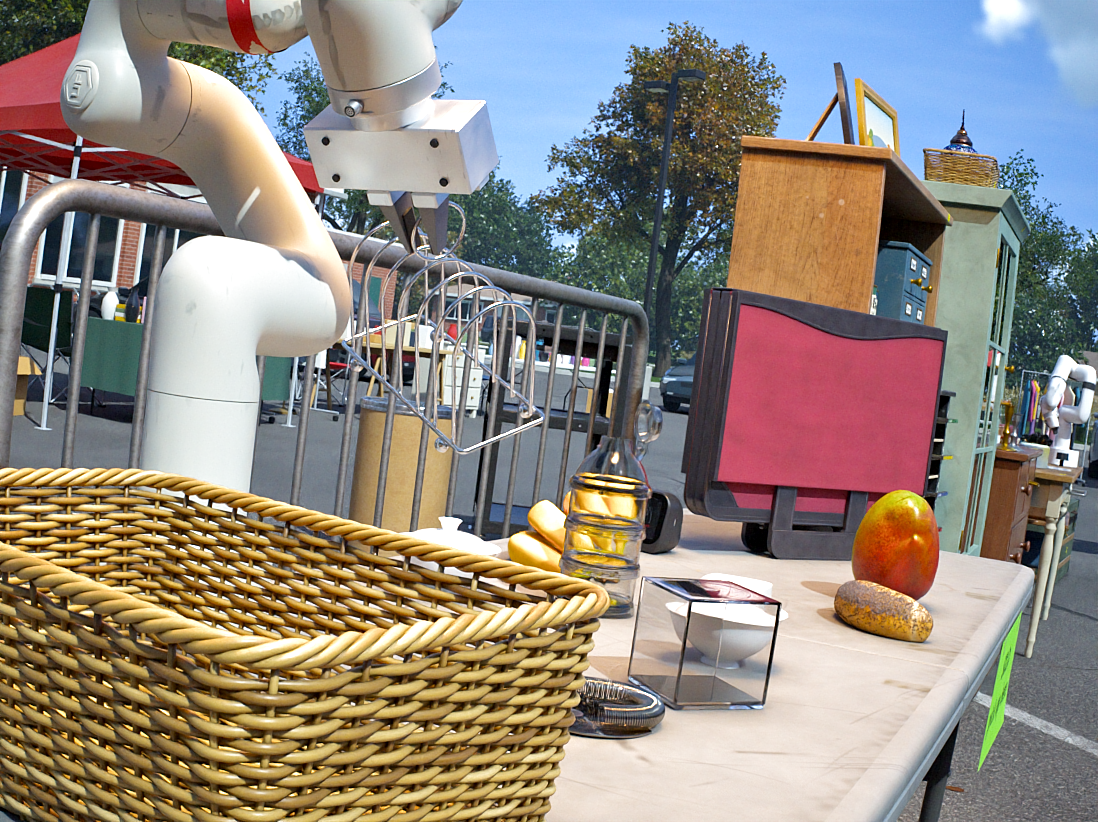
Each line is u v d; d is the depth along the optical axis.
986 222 3.337
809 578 1.558
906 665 1.114
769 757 0.798
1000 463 4.050
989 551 4.061
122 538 0.784
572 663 0.581
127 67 0.909
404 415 5.289
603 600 0.590
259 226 0.985
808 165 2.264
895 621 1.222
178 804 0.450
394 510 5.310
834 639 1.199
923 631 1.218
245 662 0.424
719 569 1.546
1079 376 5.695
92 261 1.437
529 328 2.512
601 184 47.544
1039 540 6.317
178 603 0.778
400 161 0.869
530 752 0.578
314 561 0.723
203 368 0.849
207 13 0.851
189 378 0.849
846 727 0.887
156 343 0.861
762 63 47.260
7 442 1.339
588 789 0.701
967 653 1.192
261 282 0.872
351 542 5.402
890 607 1.227
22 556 0.495
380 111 0.833
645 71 46.872
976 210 3.349
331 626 0.704
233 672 0.744
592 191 47.968
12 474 0.709
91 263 1.436
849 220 2.230
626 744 0.795
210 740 0.434
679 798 0.702
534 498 2.636
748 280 2.314
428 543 0.677
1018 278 39.764
